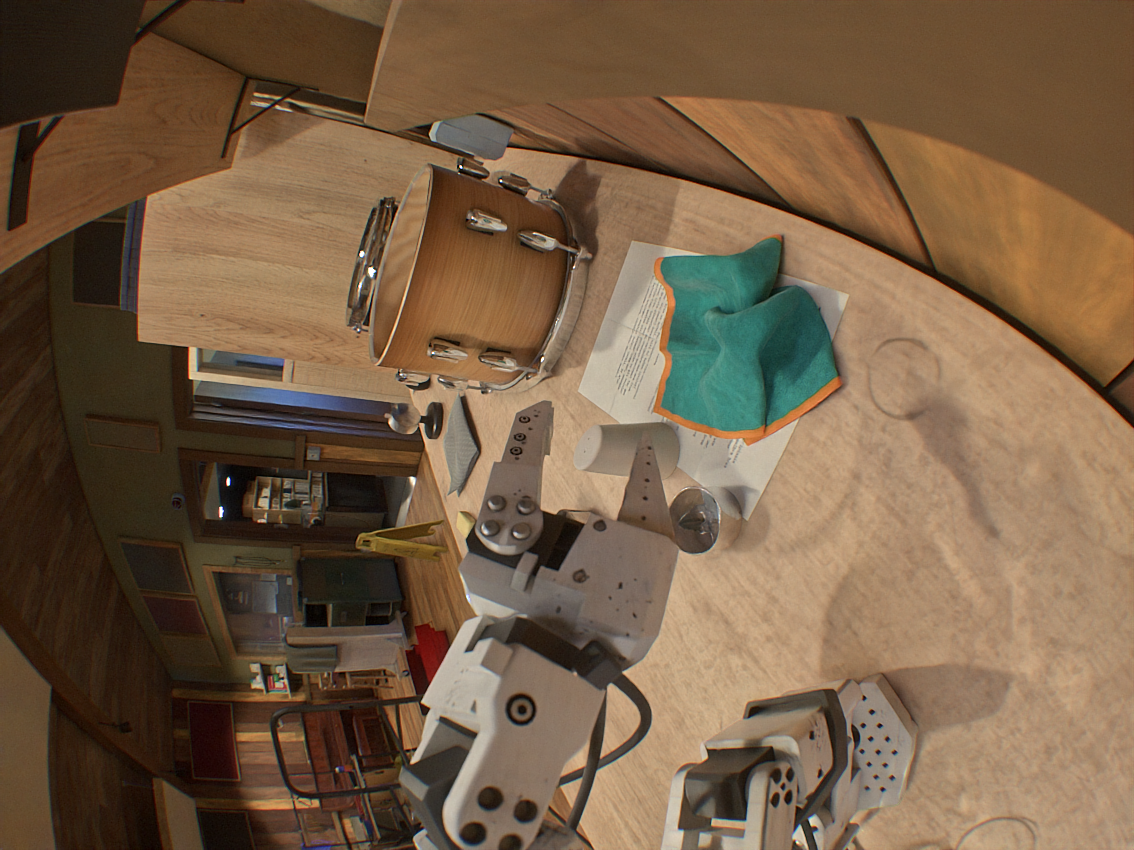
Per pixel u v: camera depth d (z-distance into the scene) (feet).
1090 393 0.348
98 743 4.470
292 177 2.438
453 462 2.404
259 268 2.709
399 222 1.761
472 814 0.227
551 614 0.409
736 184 1.015
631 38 0.204
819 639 0.743
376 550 9.419
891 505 0.668
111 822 3.077
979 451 0.533
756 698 0.831
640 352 1.280
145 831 4.442
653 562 0.434
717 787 0.411
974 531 0.524
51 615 4.304
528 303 1.465
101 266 4.869
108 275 5.075
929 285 0.616
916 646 0.571
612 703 1.213
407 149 2.726
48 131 0.259
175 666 12.077
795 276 0.873
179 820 5.544
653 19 0.168
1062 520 0.381
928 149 0.309
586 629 0.390
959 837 0.328
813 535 0.798
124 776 5.018
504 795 0.247
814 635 0.754
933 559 0.582
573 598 0.406
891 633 0.619
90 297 5.000
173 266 2.287
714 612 0.973
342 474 15.408
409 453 11.798
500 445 1.974
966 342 0.558
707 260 0.911
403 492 13.501
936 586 0.566
